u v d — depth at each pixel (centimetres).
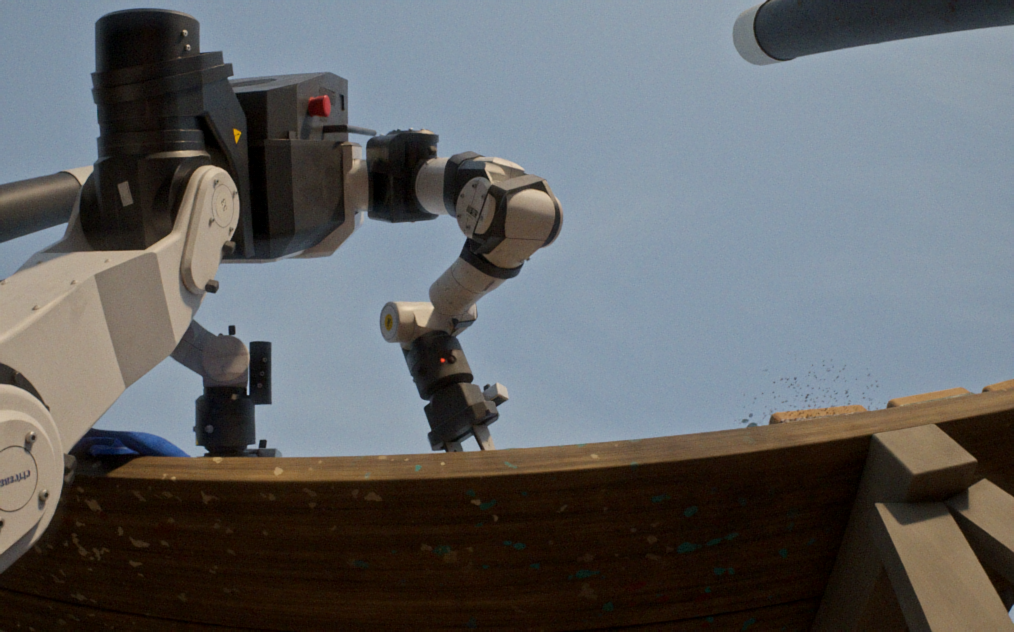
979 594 25.5
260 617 47.7
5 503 23.1
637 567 44.3
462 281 72.1
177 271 45.2
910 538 31.3
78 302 35.0
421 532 42.8
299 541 43.5
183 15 44.5
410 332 80.2
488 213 62.5
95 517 43.7
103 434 45.1
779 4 264.3
